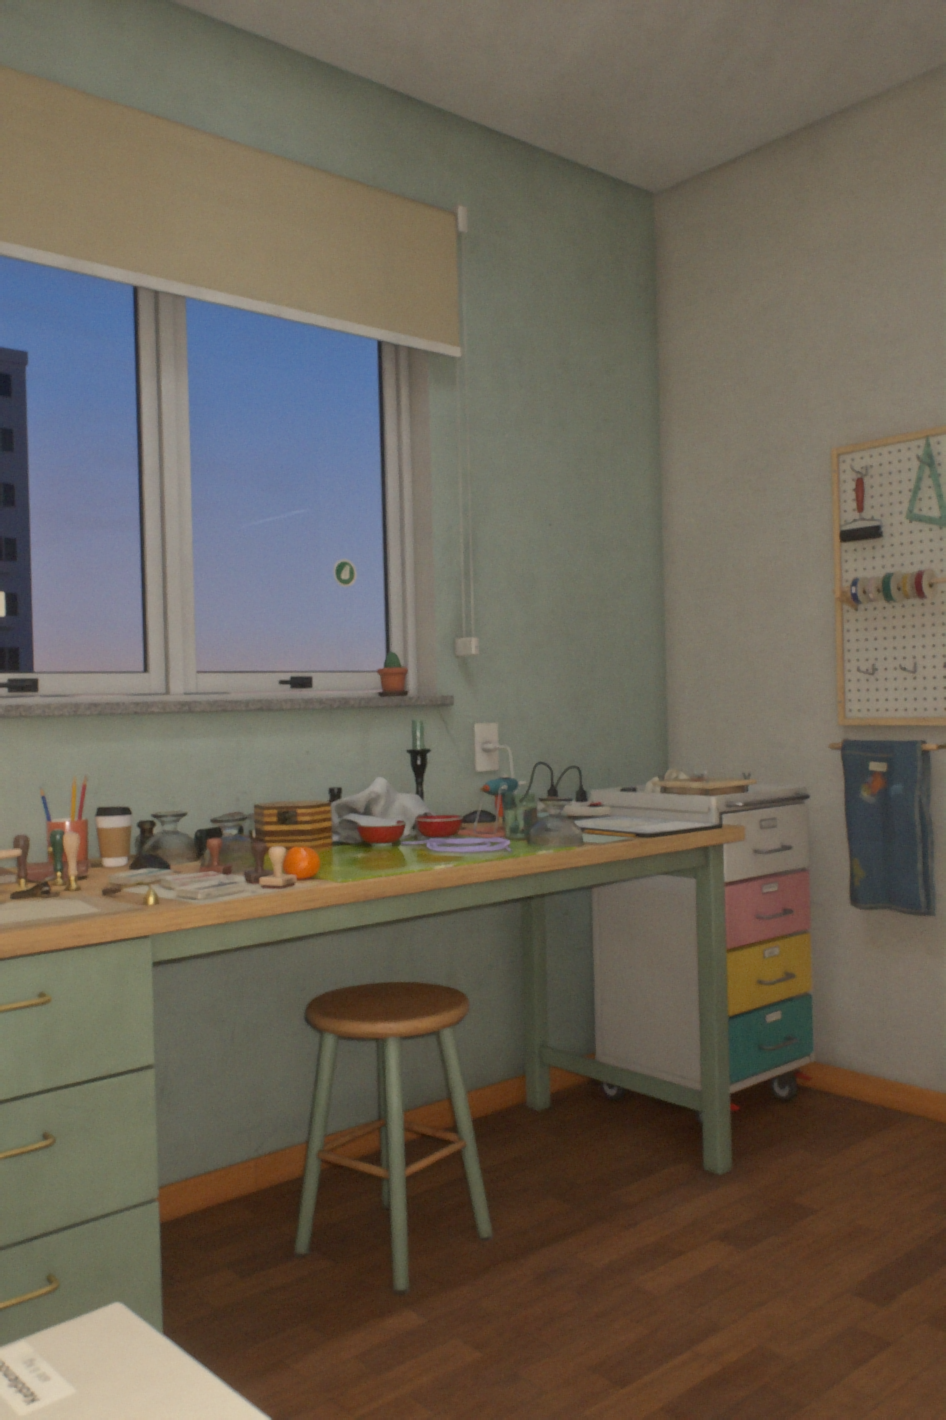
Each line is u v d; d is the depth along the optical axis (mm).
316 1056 2628
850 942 2992
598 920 3004
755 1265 2127
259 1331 1947
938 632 2770
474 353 2964
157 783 2389
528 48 2607
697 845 2443
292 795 2597
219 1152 2468
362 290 2655
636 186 3376
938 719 2768
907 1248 2176
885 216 2874
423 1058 2825
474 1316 1976
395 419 2911
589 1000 3201
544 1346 1879
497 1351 1868
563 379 3171
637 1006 2910
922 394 2812
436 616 2871
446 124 2915
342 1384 1789
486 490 2984
